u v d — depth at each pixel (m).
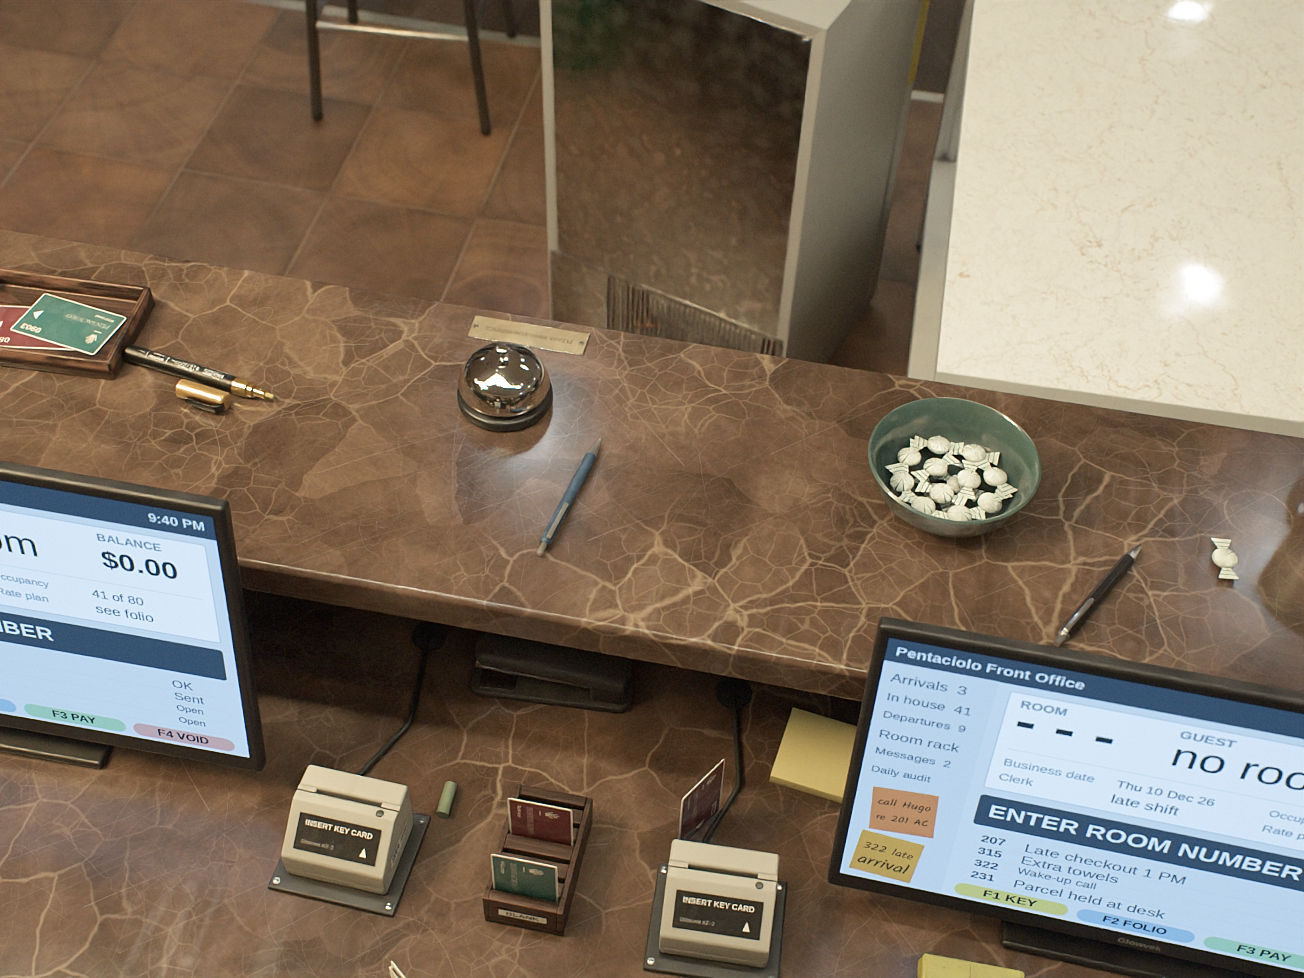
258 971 1.298
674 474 1.388
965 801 1.220
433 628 1.517
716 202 2.599
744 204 2.571
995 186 2.054
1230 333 1.881
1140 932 1.273
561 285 2.924
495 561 1.321
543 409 1.422
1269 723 1.109
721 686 1.481
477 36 3.345
